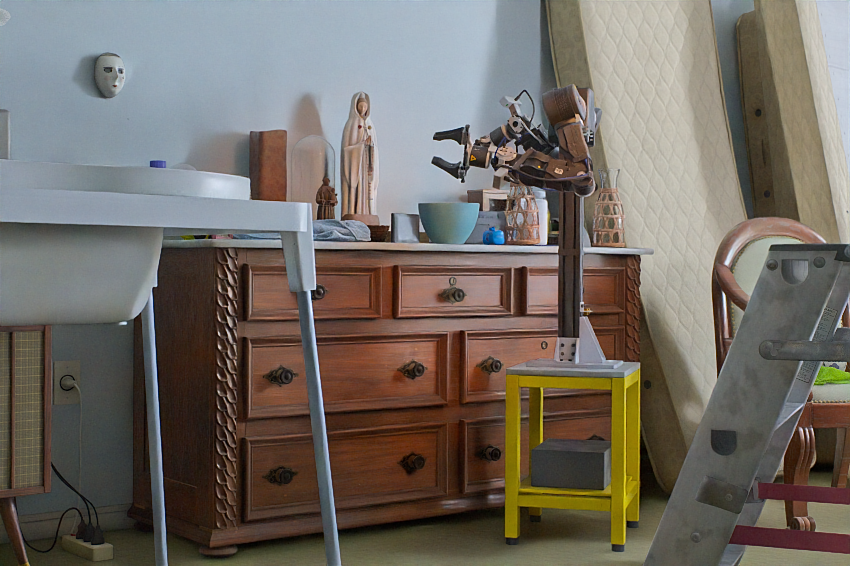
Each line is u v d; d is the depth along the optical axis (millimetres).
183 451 3425
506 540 3487
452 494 3746
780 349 1663
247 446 3314
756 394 1679
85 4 3590
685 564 1714
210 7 3821
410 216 3741
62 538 3401
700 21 4805
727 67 5211
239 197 2037
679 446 4150
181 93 3767
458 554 3360
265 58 3934
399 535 3595
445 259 3722
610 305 4112
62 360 3561
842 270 2013
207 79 3817
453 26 4368
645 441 4248
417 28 4277
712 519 1701
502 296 3844
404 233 3720
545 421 3953
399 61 4235
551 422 3974
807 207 4614
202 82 3807
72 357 3578
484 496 3817
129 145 3672
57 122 3545
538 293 3936
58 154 3548
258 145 3809
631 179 4402
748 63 5164
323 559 3293
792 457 3652
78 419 3590
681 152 4607
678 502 1717
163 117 3734
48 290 1846
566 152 3395
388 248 3546
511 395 3473
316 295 3421
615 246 4156
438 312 3689
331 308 3483
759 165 5120
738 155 5257
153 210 1862
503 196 4356
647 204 4416
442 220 3752
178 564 3230
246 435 3337
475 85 4428
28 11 3494
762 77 5022
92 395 3614
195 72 3793
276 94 3958
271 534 3367
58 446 3557
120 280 1921
